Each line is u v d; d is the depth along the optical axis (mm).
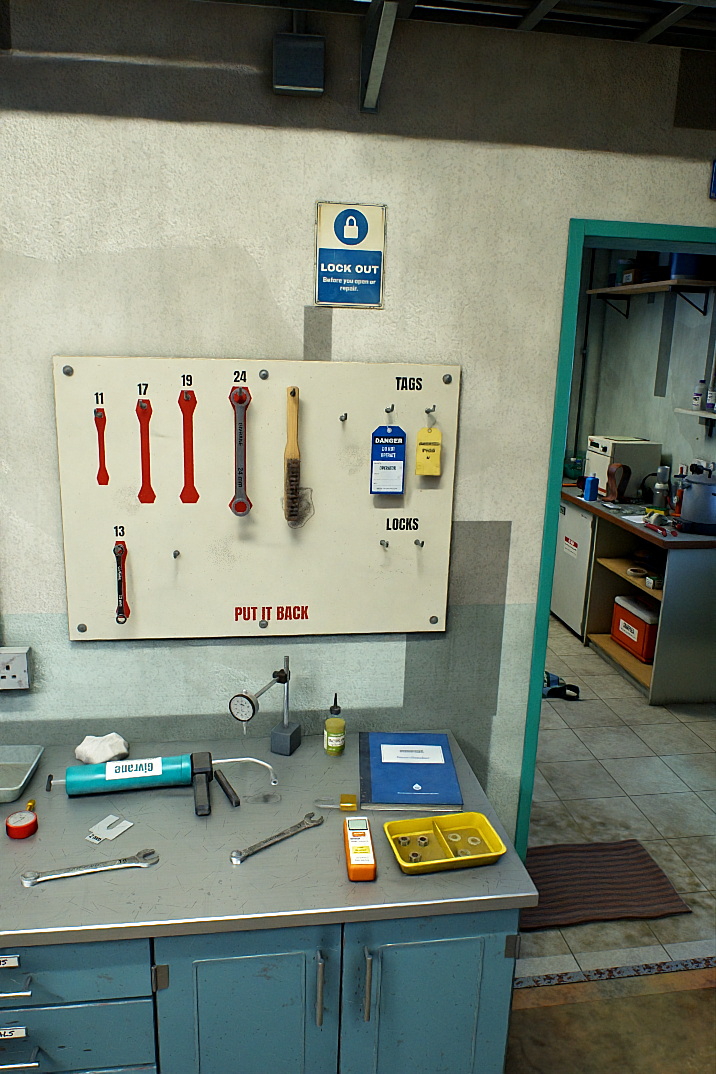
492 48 1595
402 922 1359
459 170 1644
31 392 1625
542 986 2294
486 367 1754
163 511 1707
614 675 4516
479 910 1358
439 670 1917
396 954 1374
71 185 1542
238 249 1618
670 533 4088
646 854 2898
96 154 1536
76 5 1468
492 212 1675
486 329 1733
